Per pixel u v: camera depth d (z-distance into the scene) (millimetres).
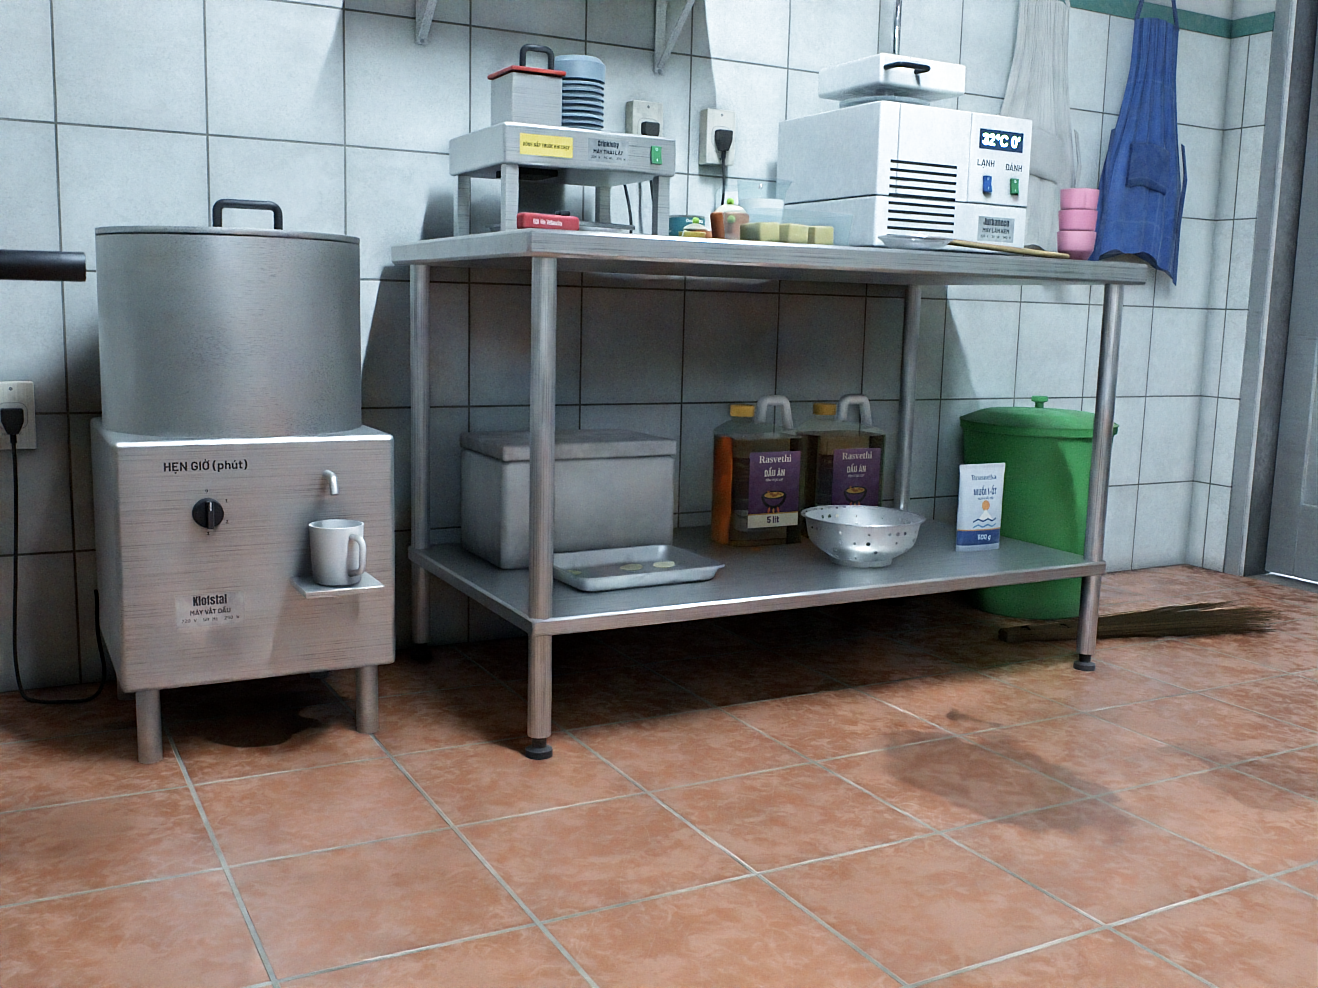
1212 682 2486
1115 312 2436
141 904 1465
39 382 2181
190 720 2108
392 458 1999
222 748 1982
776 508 2567
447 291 2508
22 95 2104
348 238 1993
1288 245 3424
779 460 2553
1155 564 3635
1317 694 2421
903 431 3012
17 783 1814
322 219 2371
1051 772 1972
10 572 2203
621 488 2377
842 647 2680
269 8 2270
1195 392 3609
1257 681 2500
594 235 1858
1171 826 1770
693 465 2841
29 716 2104
